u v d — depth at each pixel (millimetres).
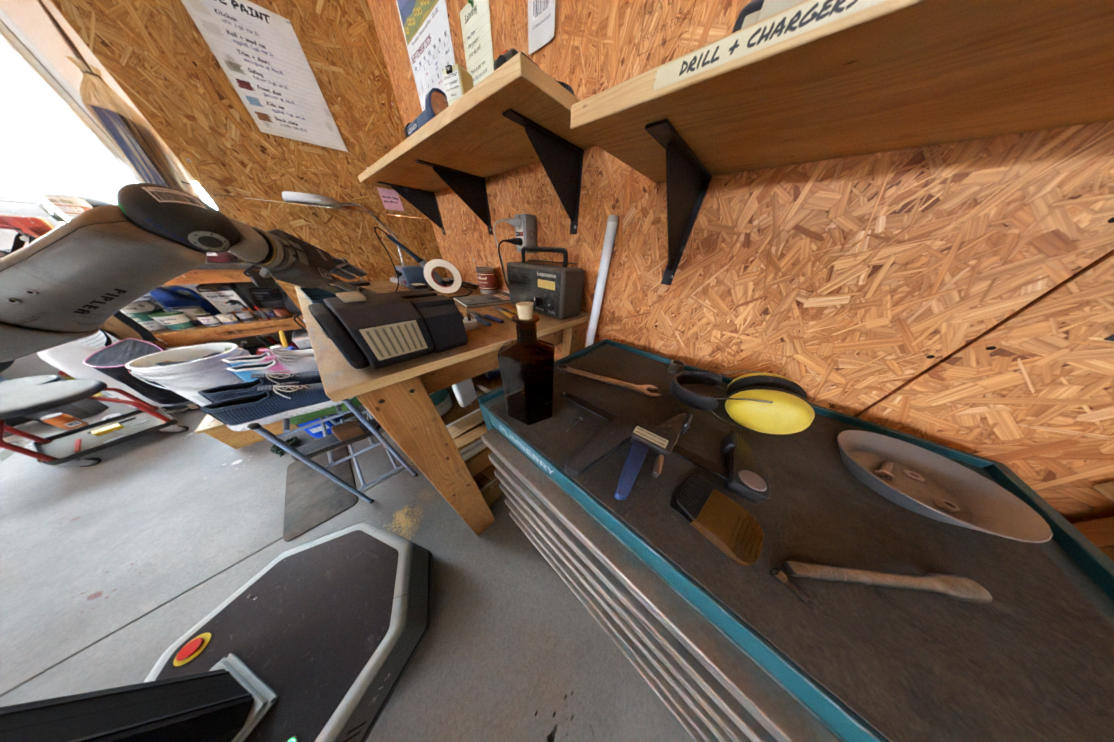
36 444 1019
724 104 186
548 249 529
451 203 861
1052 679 139
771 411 286
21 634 599
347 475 1033
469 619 658
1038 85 152
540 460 283
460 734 503
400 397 348
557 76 429
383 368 316
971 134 210
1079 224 207
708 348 478
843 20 120
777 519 218
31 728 246
